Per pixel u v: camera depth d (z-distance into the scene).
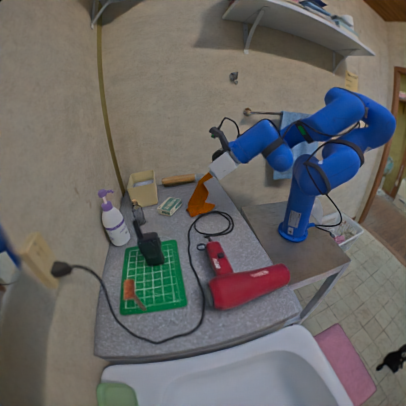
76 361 0.174
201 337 0.305
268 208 0.816
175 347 0.283
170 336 0.303
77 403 0.099
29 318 0.123
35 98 0.181
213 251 0.454
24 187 0.182
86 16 0.253
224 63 0.676
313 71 0.781
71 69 0.292
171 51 0.584
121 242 0.527
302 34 0.599
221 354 0.286
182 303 0.373
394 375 0.370
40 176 0.230
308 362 0.247
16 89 0.120
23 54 0.098
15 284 0.122
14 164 0.154
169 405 0.201
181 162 0.894
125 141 0.748
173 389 0.234
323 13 0.404
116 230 0.499
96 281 0.389
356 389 0.429
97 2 0.271
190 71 0.662
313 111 0.931
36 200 0.214
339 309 0.964
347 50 0.616
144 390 0.202
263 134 0.431
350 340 0.742
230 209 0.701
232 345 0.348
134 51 0.533
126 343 0.275
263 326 0.320
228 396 0.268
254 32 0.604
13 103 0.124
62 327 0.190
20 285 0.132
